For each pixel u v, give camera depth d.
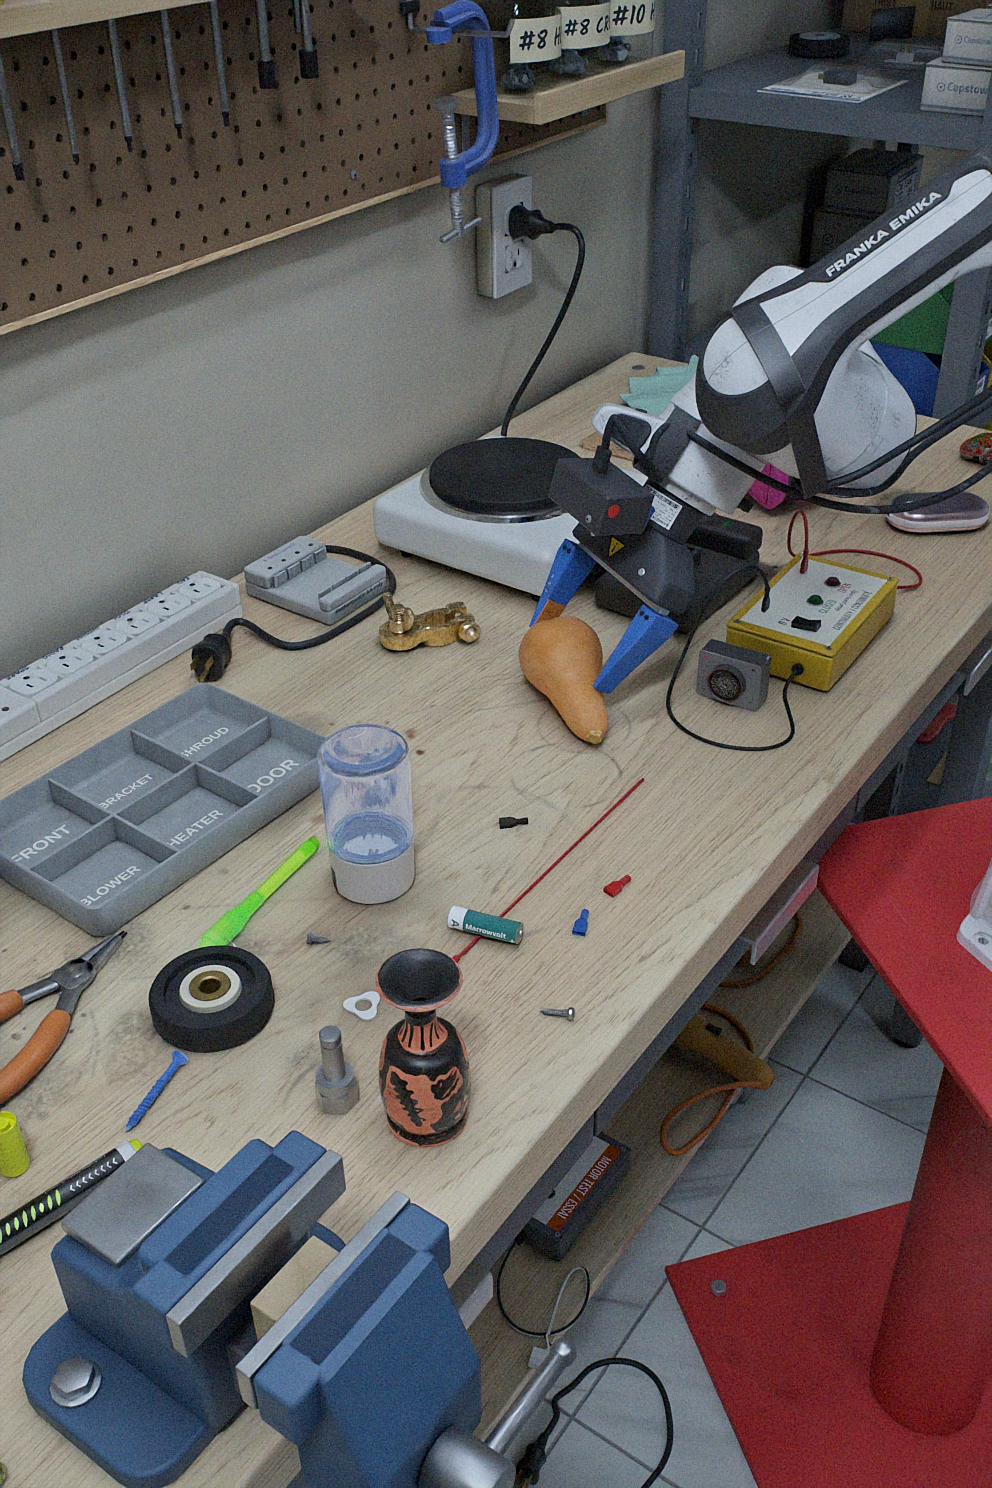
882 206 2.072
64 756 1.097
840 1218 1.801
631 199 1.727
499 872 0.975
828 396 0.912
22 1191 0.764
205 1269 0.578
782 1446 1.547
